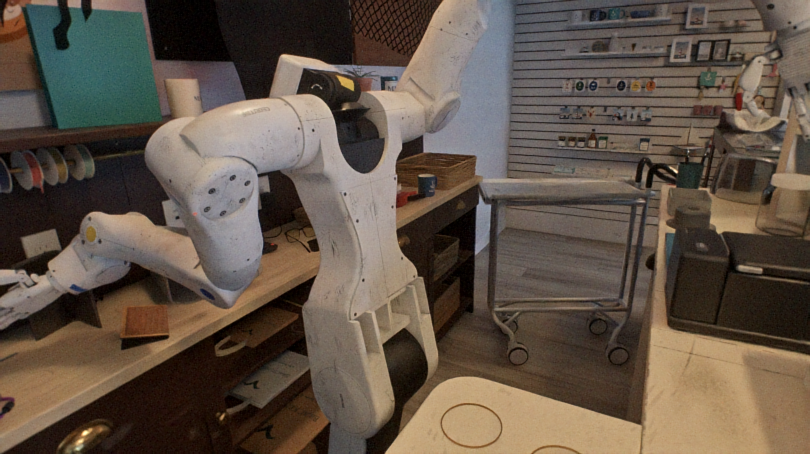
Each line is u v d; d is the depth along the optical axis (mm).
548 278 3384
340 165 659
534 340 2590
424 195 2084
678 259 635
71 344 978
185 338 1006
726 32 3285
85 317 1050
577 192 2161
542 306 2972
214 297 738
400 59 2331
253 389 1444
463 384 552
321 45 1280
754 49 3226
